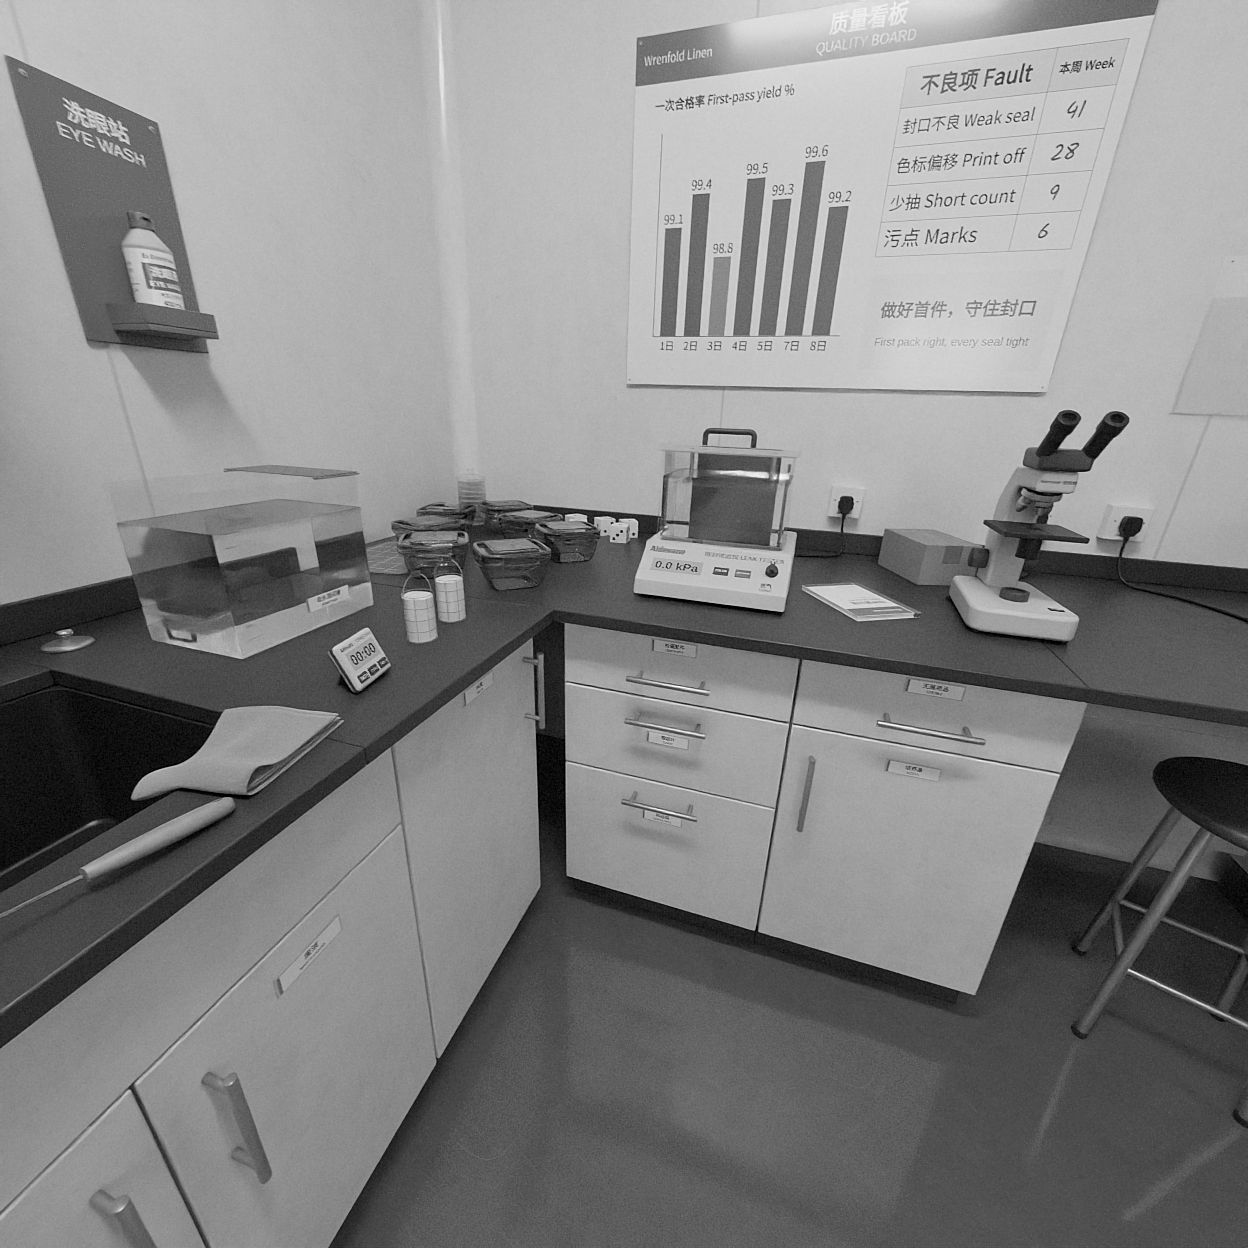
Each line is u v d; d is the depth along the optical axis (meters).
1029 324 1.313
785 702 1.037
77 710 0.784
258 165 1.114
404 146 1.469
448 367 1.769
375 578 1.227
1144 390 1.298
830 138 1.312
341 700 0.719
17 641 0.853
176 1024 0.503
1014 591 1.060
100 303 0.897
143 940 0.464
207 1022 0.532
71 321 0.873
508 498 1.916
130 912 0.414
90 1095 0.442
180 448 1.050
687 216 1.456
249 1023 0.580
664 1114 1.011
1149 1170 0.958
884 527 1.573
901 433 1.482
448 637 0.927
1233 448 1.283
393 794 0.754
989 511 1.479
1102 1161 0.968
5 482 0.827
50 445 0.870
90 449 0.919
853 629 1.027
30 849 0.776
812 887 1.160
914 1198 0.913
